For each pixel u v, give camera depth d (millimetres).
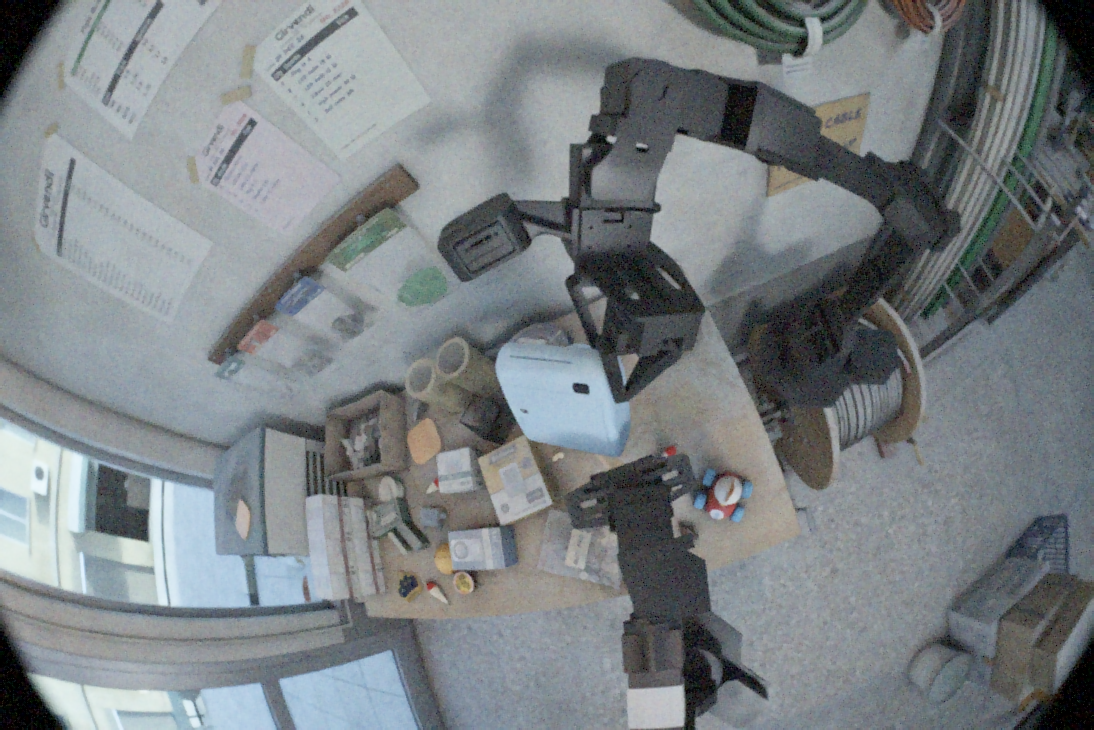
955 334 878
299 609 1023
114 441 514
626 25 295
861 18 219
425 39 268
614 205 182
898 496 867
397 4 217
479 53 303
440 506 768
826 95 384
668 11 277
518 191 510
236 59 181
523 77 345
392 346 778
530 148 446
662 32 306
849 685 630
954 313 898
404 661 1264
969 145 297
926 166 533
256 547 619
